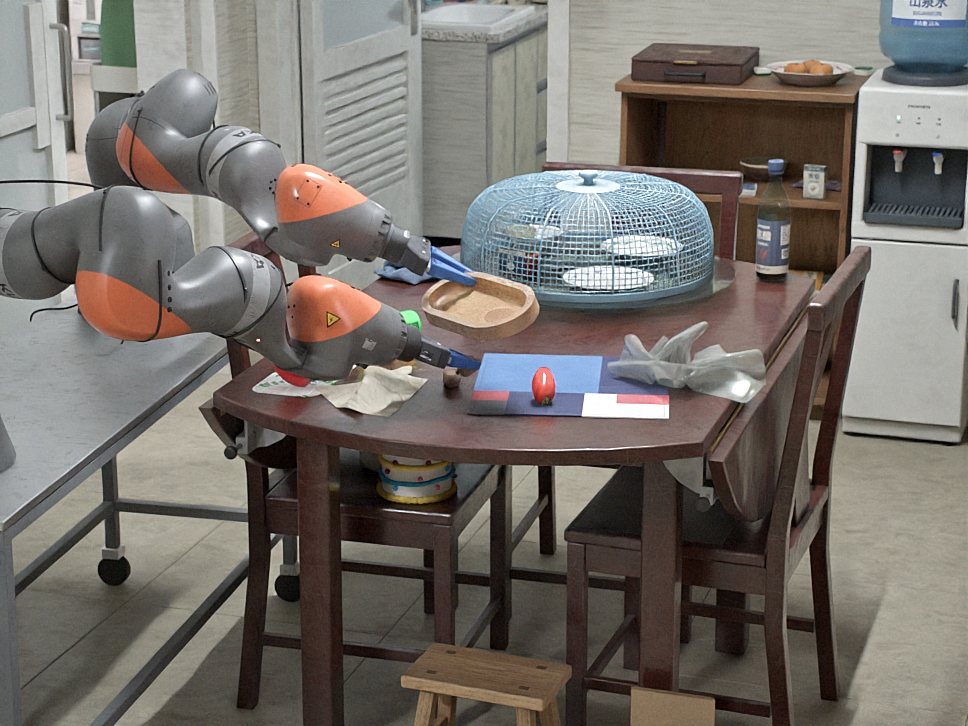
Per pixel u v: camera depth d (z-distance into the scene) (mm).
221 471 5587
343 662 4479
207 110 3887
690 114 6129
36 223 3278
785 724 3922
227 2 6339
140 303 3201
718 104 6097
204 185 3792
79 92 9417
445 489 4116
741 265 4579
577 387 3752
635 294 4162
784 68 5803
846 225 5777
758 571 3868
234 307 3310
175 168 3810
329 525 3936
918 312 5687
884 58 5948
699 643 4573
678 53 5892
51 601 4787
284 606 4755
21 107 5173
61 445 3654
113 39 6309
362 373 3838
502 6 7847
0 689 3400
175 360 4124
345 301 3455
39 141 5235
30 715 4255
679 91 5773
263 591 4195
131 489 5460
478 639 4589
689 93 5767
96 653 4526
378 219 3673
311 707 4049
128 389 3950
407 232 3711
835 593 4833
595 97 6221
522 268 4175
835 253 6113
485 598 4797
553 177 4435
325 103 6769
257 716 4244
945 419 5744
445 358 3580
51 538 5144
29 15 5144
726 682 4394
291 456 4121
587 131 6256
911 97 5542
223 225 6266
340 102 6844
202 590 4842
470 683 3829
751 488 3763
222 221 6259
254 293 3325
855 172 5642
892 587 4868
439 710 3997
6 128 5089
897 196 5734
